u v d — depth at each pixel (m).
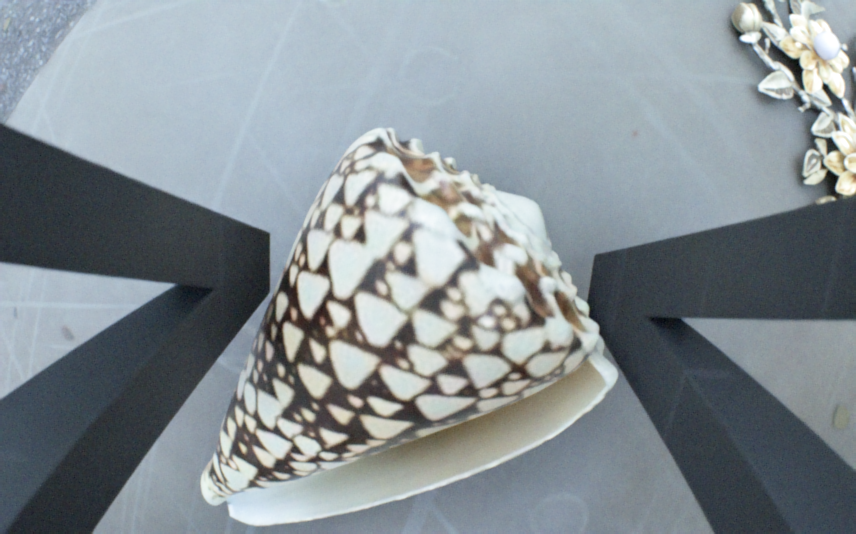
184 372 0.054
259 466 0.068
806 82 0.079
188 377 0.055
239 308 0.068
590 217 0.086
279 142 0.093
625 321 0.065
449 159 0.069
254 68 0.095
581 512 0.083
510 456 0.065
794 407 0.079
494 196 0.059
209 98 0.096
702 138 0.085
